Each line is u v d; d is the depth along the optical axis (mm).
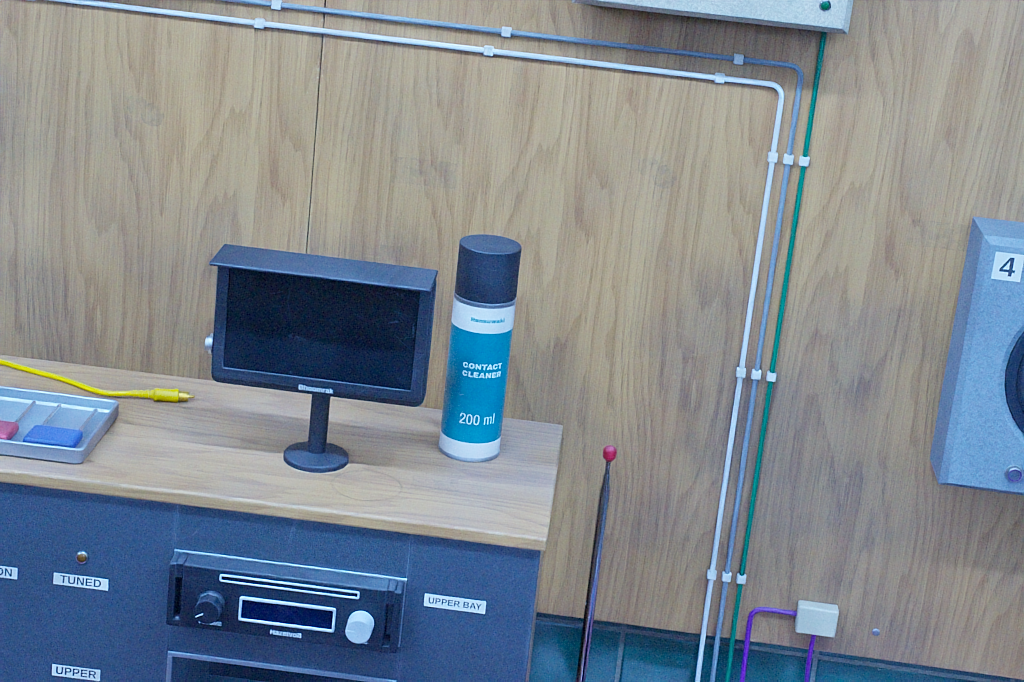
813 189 1796
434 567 1517
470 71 1791
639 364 1859
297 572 1516
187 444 1600
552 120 1798
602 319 1849
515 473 1612
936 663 1921
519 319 1856
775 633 1927
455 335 1603
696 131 1790
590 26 1770
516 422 1720
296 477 1559
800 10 1680
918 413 1850
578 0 1697
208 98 1819
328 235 1848
